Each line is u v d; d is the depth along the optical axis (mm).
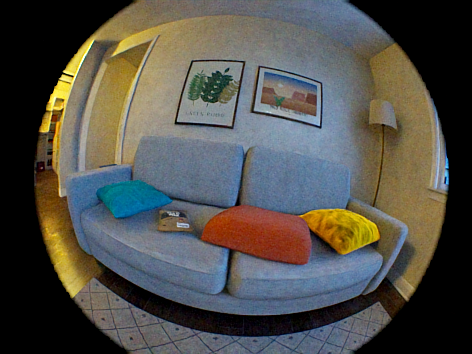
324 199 889
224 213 617
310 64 1038
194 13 840
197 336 364
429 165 408
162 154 895
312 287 396
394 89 691
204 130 1170
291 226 497
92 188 524
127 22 593
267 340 377
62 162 902
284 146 1178
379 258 417
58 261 252
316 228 658
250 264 457
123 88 1901
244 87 1106
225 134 1173
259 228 497
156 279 437
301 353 257
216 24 962
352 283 406
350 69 1006
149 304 467
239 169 913
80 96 923
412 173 628
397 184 833
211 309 454
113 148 2178
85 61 649
